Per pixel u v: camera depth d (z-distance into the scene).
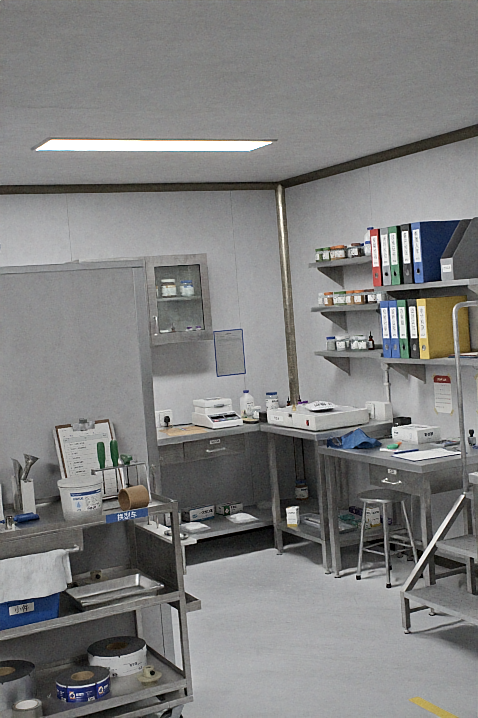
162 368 6.440
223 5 2.646
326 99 4.034
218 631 4.759
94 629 3.985
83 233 6.172
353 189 6.052
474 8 2.860
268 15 2.772
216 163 5.651
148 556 3.901
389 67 3.538
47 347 3.871
